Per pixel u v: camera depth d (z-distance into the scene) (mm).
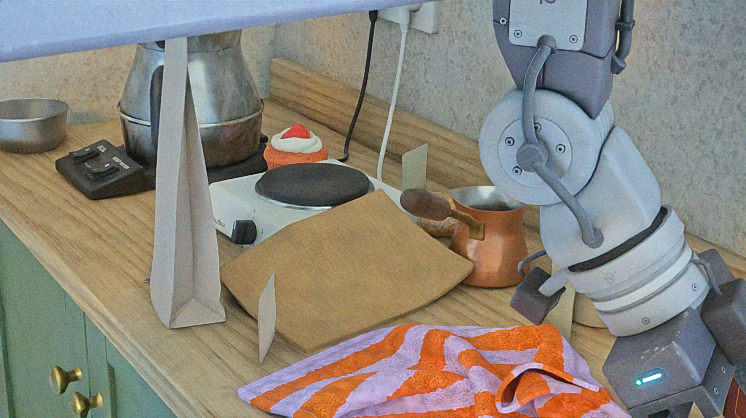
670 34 1041
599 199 591
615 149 594
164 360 928
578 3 556
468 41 1300
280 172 1188
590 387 811
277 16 252
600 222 595
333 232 1084
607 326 626
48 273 1237
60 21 217
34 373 1404
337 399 837
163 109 993
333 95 1533
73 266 1099
